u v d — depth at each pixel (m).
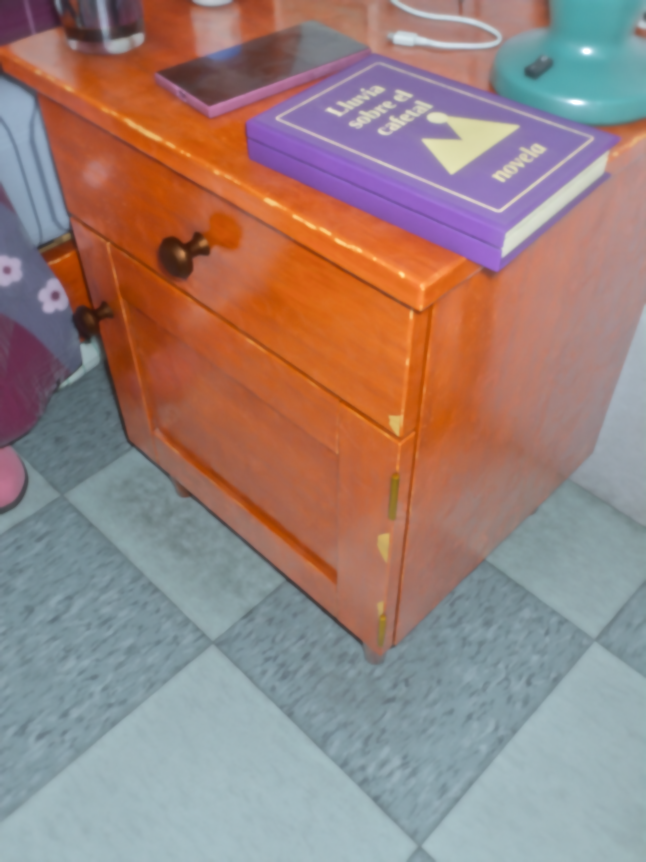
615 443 0.988
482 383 0.621
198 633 0.935
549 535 1.021
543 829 0.792
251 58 0.624
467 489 0.723
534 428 0.769
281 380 0.649
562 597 0.962
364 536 0.690
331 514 0.728
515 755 0.839
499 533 0.869
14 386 0.892
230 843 0.786
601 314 0.735
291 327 0.596
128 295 0.772
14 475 1.047
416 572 0.741
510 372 0.651
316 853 0.779
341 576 0.766
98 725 0.864
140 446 0.979
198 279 0.658
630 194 0.636
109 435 1.142
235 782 0.824
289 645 0.924
